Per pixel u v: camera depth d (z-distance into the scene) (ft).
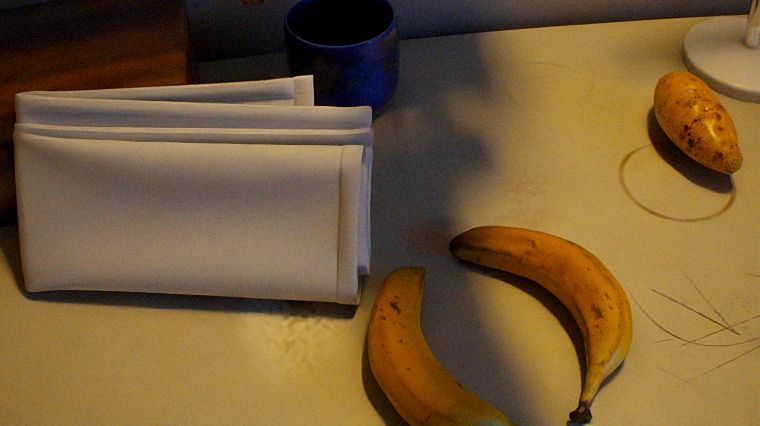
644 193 2.292
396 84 2.534
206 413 1.891
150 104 2.028
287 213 2.004
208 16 2.750
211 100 2.072
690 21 2.844
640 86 2.605
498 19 2.867
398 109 2.571
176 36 2.278
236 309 2.088
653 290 2.066
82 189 2.044
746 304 2.018
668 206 2.255
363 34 2.623
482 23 2.871
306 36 2.585
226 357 1.993
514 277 2.117
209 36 2.795
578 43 2.768
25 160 2.051
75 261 2.075
